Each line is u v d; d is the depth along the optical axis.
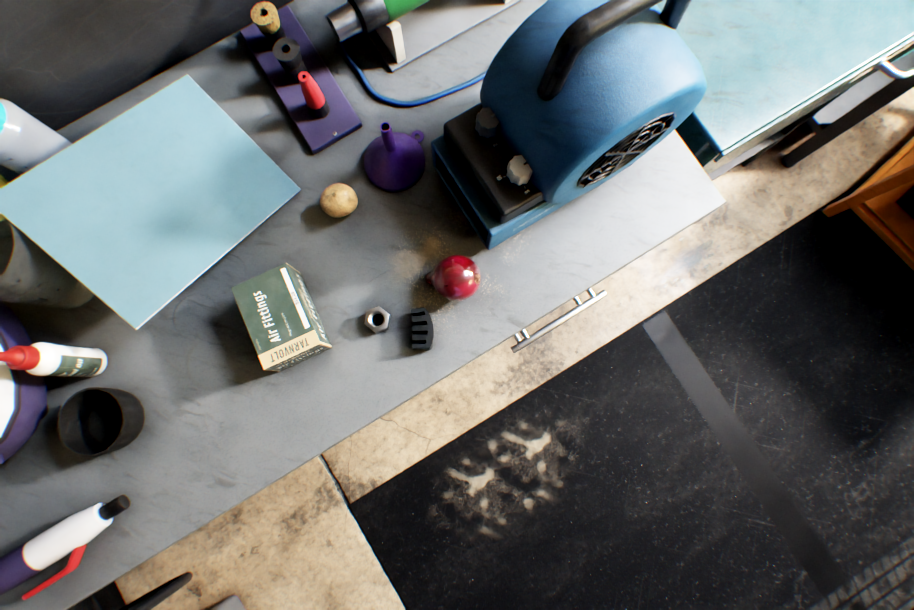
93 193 0.574
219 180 0.643
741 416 1.522
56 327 0.671
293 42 0.655
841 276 1.583
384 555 1.471
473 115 0.584
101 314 0.673
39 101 0.676
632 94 0.468
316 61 0.712
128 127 0.604
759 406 1.526
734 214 1.619
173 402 0.655
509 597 1.452
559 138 0.501
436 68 0.722
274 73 0.710
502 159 0.576
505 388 1.544
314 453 0.644
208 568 1.472
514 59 0.507
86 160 0.577
